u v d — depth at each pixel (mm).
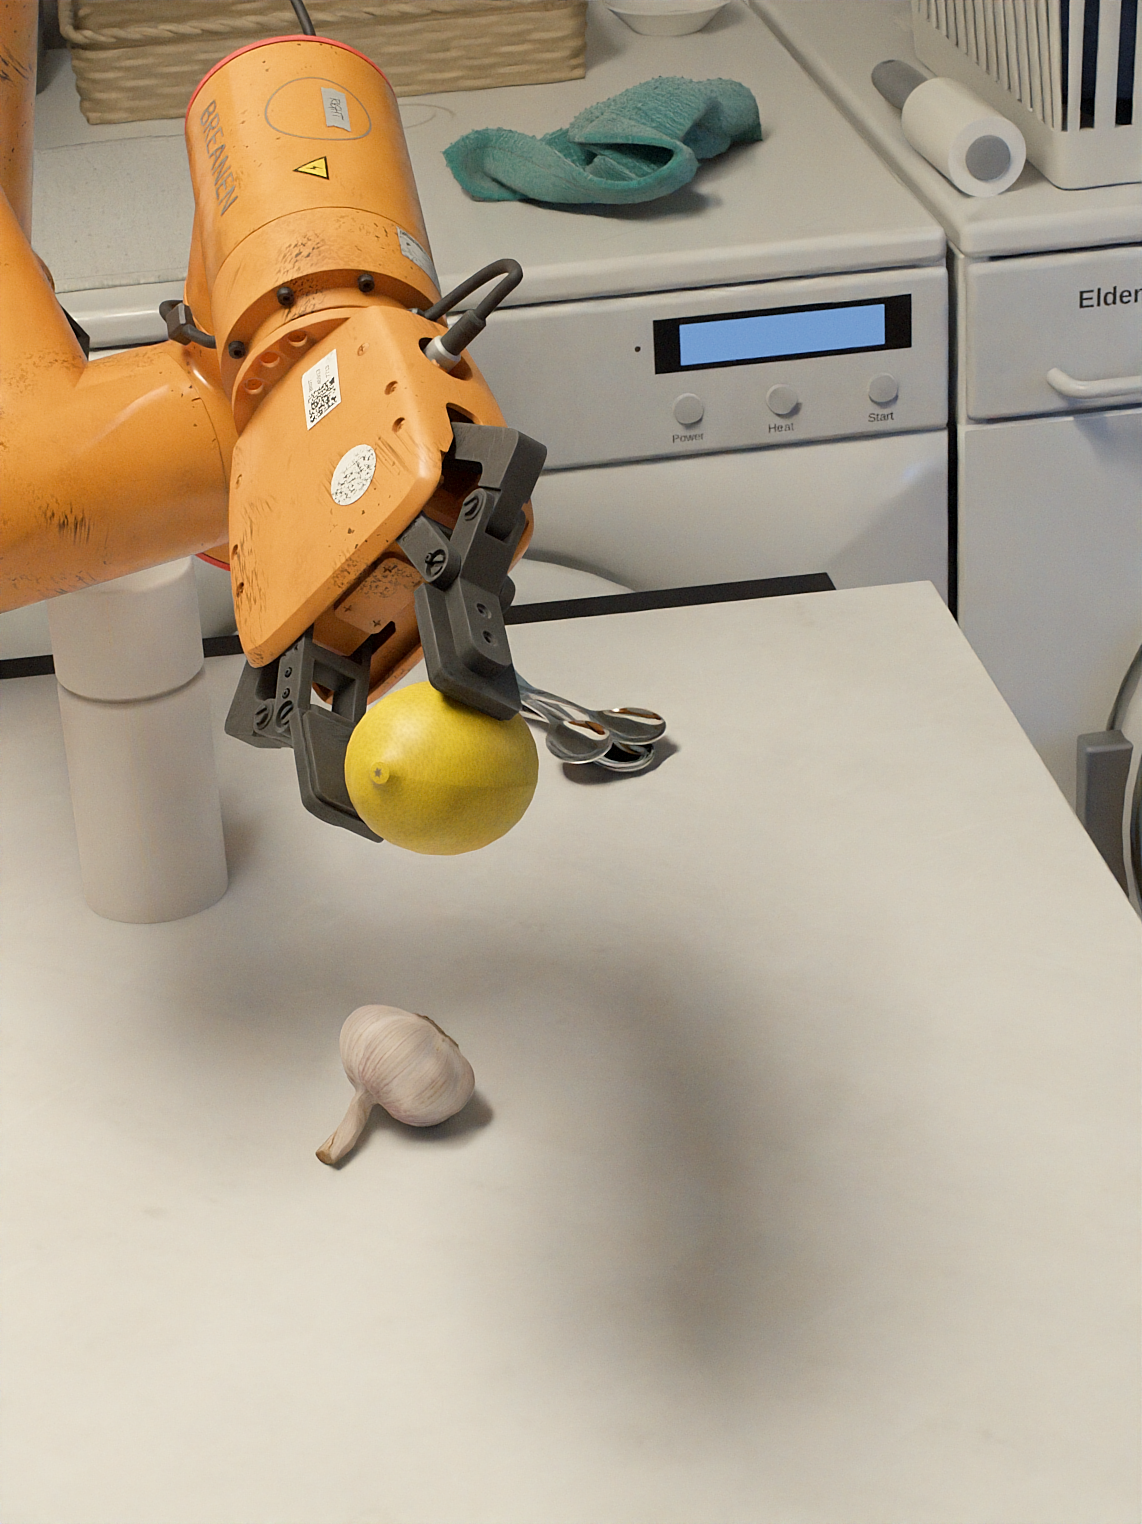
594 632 1761
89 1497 1148
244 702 1096
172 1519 1135
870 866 1518
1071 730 2271
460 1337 1218
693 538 2165
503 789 1008
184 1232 1287
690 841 1549
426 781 993
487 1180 1308
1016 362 2143
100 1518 1137
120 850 1489
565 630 1766
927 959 1442
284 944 1482
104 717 1460
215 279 1155
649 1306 1229
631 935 1473
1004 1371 1184
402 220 1155
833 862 1523
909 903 1486
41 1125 1360
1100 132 2131
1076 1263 1239
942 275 2110
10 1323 1240
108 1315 1241
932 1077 1357
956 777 1592
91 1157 1337
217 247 1159
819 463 2156
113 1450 1170
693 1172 1305
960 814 1558
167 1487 1150
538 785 1607
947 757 1611
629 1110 1347
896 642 1731
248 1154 1333
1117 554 2218
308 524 1070
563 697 1693
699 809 1576
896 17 2558
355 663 1078
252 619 1081
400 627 1081
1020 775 1591
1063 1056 1366
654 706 1678
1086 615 2235
